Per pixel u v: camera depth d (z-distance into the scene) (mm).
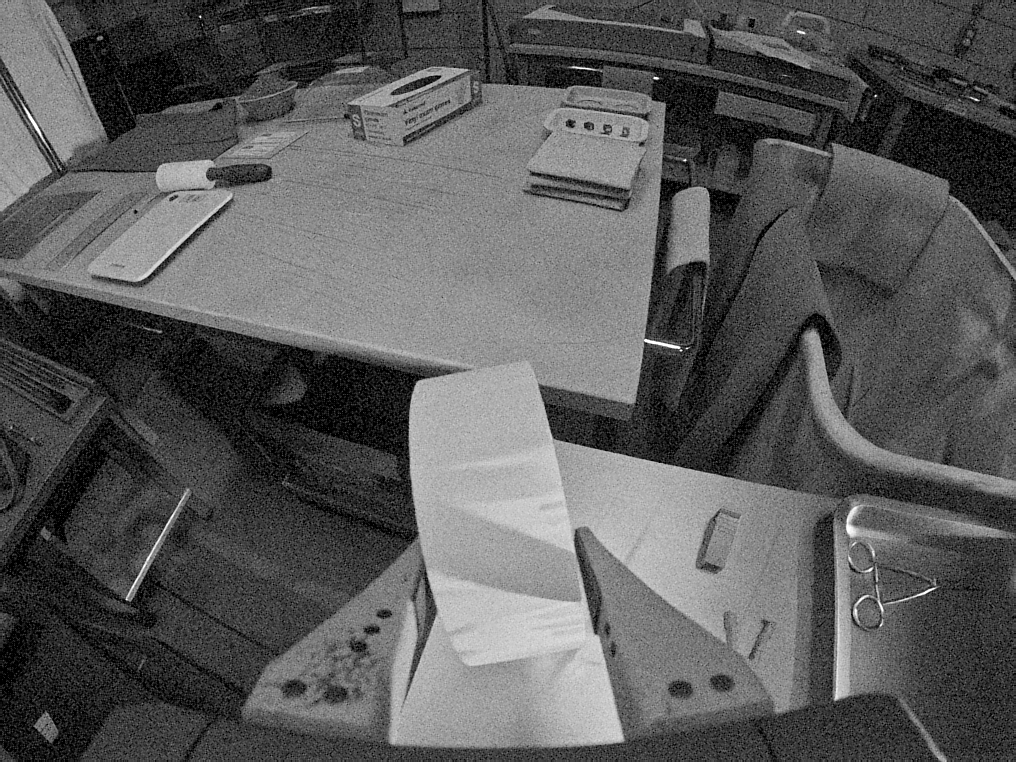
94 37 1946
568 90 818
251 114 875
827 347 509
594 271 491
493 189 607
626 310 453
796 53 1385
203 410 1453
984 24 1221
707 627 270
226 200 617
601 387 396
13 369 836
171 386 1525
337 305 470
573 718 240
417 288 481
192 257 552
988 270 617
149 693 478
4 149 825
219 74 2102
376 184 633
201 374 1557
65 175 889
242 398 1482
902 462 356
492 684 255
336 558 1145
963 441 630
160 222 595
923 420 760
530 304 461
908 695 217
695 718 67
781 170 657
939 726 200
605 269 493
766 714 67
